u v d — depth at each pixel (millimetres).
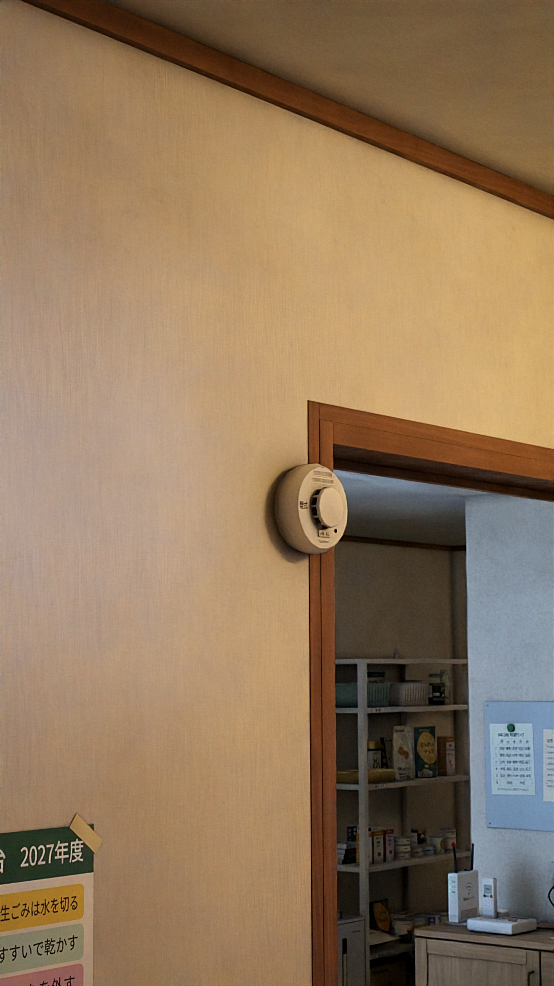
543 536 6593
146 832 1757
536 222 2498
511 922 6131
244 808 1882
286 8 1802
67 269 1727
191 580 1841
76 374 1726
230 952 1846
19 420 1659
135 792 1749
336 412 2070
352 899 8582
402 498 6904
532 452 2437
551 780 6476
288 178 2031
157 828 1770
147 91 1843
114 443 1762
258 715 1913
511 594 6662
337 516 1978
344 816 8581
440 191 2296
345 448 2104
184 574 1833
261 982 1883
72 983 1658
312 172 2070
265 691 1926
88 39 1776
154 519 1801
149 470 1801
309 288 2048
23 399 1666
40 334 1690
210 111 1925
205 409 1880
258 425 1951
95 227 1763
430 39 1893
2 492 1635
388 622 9008
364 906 7951
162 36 1849
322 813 1990
